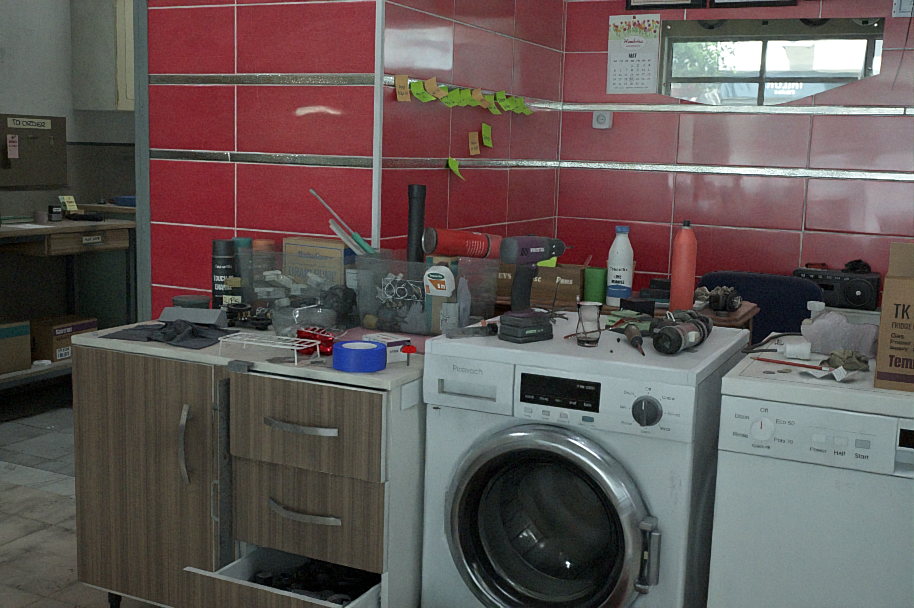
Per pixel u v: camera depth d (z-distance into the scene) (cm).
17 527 334.7
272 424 224.5
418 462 232.7
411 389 225.2
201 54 316.8
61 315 508.4
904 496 187.3
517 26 376.1
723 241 403.8
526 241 223.8
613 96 415.5
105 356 250.0
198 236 326.0
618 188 419.3
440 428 228.2
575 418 212.9
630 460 210.0
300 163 306.2
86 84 518.7
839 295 374.1
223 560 237.3
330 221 287.1
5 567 303.4
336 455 221.7
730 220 401.6
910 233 374.5
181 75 321.1
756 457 198.0
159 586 251.7
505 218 383.0
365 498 222.0
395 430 221.2
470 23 340.6
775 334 248.7
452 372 223.8
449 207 339.3
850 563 192.9
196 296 286.5
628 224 419.4
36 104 504.0
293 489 230.0
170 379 242.1
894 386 191.3
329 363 231.9
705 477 221.9
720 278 378.7
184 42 319.1
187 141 323.3
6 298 498.7
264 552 245.4
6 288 498.2
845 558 193.2
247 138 313.3
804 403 192.5
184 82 320.9
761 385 195.4
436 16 318.5
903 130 371.3
